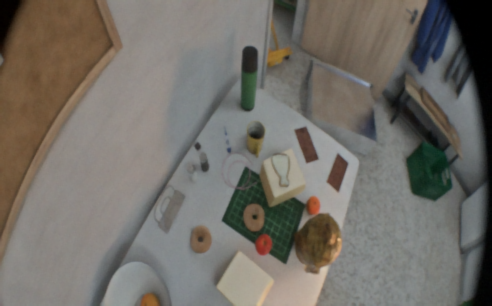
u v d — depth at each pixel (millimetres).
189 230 788
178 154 897
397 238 1444
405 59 1499
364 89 1703
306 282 713
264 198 821
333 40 1861
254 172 859
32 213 327
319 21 1812
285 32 2318
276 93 1954
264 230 780
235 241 772
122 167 604
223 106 981
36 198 331
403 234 1451
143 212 820
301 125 939
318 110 1623
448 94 1235
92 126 435
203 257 754
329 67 1780
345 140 1679
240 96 1000
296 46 2220
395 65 1519
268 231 778
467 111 1070
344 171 851
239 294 615
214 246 767
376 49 1576
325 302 1329
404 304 1248
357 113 1615
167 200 830
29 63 205
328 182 835
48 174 350
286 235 771
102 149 497
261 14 990
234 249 762
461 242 1277
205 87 857
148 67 529
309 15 1835
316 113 1614
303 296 697
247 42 1007
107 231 641
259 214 778
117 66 430
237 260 651
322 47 2011
